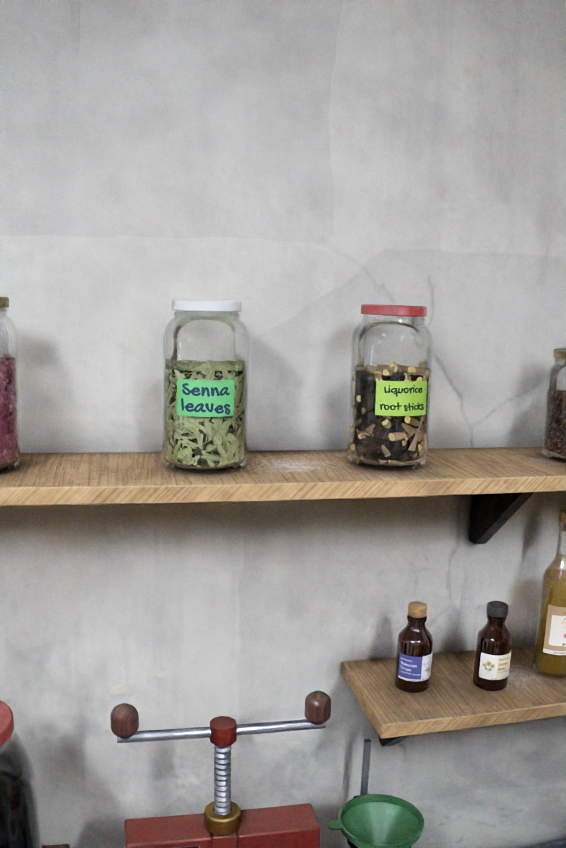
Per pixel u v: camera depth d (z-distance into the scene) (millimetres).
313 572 1214
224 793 970
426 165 1155
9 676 1142
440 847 1348
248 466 1056
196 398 980
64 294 1079
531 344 1232
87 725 1178
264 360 1150
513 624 1303
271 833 973
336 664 1247
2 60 1014
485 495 1199
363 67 1114
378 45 1114
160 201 1086
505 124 1170
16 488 906
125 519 1143
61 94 1037
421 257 1174
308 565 1211
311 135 1114
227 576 1187
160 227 1091
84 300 1085
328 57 1102
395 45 1119
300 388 1167
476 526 1229
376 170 1141
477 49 1144
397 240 1163
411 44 1123
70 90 1039
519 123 1175
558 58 1172
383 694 1136
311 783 1272
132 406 1121
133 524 1146
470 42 1140
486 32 1143
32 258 1063
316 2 1087
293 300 1145
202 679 1204
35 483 926
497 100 1162
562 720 1358
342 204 1138
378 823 1177
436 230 1173
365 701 1122
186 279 1110
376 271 1164
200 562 1175
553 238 1214
